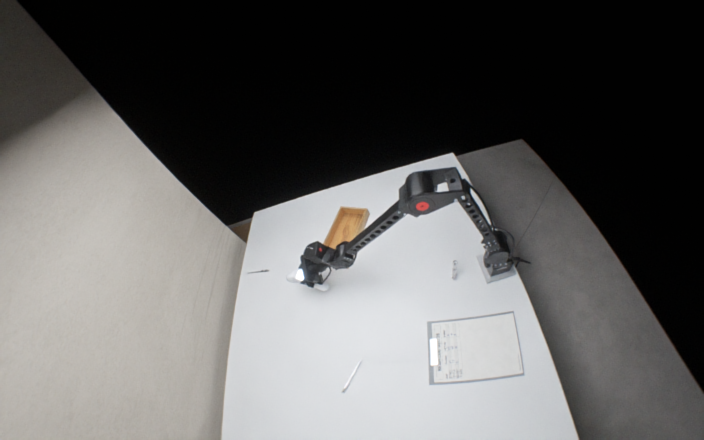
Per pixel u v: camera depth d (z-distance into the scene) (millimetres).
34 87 398
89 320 477
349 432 625
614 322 951
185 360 767
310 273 884
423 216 1089
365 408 667
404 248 1020
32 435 241
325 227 1245
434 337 750
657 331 793
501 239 698
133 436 443
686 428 489
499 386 574
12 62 335
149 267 761
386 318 856
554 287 1255
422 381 672
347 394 715
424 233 1032
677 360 662
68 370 369
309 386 768
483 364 634
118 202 686
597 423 702
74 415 335
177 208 985
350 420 652
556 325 1116
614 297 1029
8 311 288
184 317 849
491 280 793
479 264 856
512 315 691
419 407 620
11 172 343
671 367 662
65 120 500
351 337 850
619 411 683
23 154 375
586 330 1011
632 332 866
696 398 529
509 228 1641
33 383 286
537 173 1831
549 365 547
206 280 1047
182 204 1022
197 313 925
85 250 526
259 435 676
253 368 871
